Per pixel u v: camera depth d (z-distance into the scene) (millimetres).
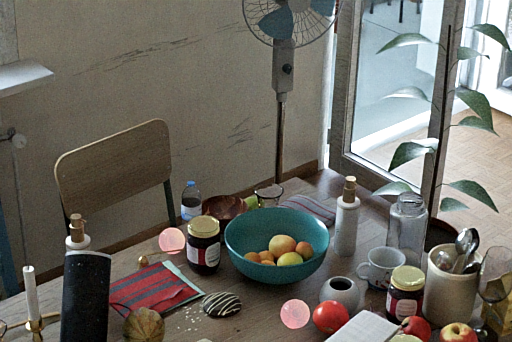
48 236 3291
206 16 3371
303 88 3881
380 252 2195
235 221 2238
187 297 2122
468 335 1912
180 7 3274
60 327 1910
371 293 2165
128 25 3155
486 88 4758
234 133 3715
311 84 3905
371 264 2143
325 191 4020
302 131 3988
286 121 3894
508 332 2034
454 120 4651
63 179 2538
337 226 2265
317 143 4088
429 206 3272
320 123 4048
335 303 2003
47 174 3180
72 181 2560
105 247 3490
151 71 3305
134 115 3334
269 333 2032
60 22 2968
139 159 2711
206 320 2066
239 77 3608
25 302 2100
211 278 2203
